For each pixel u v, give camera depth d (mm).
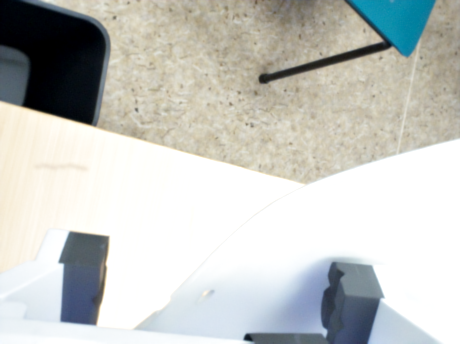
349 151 1819
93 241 162
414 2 1262
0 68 1290
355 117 1824
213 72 1563
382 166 131
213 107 1569
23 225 376
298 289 177
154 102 1483
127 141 408
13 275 143
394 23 1226
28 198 377
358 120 1831
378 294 159
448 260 183
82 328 119
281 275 169
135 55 1451
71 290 155
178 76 1513
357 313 160
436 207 167
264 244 154
